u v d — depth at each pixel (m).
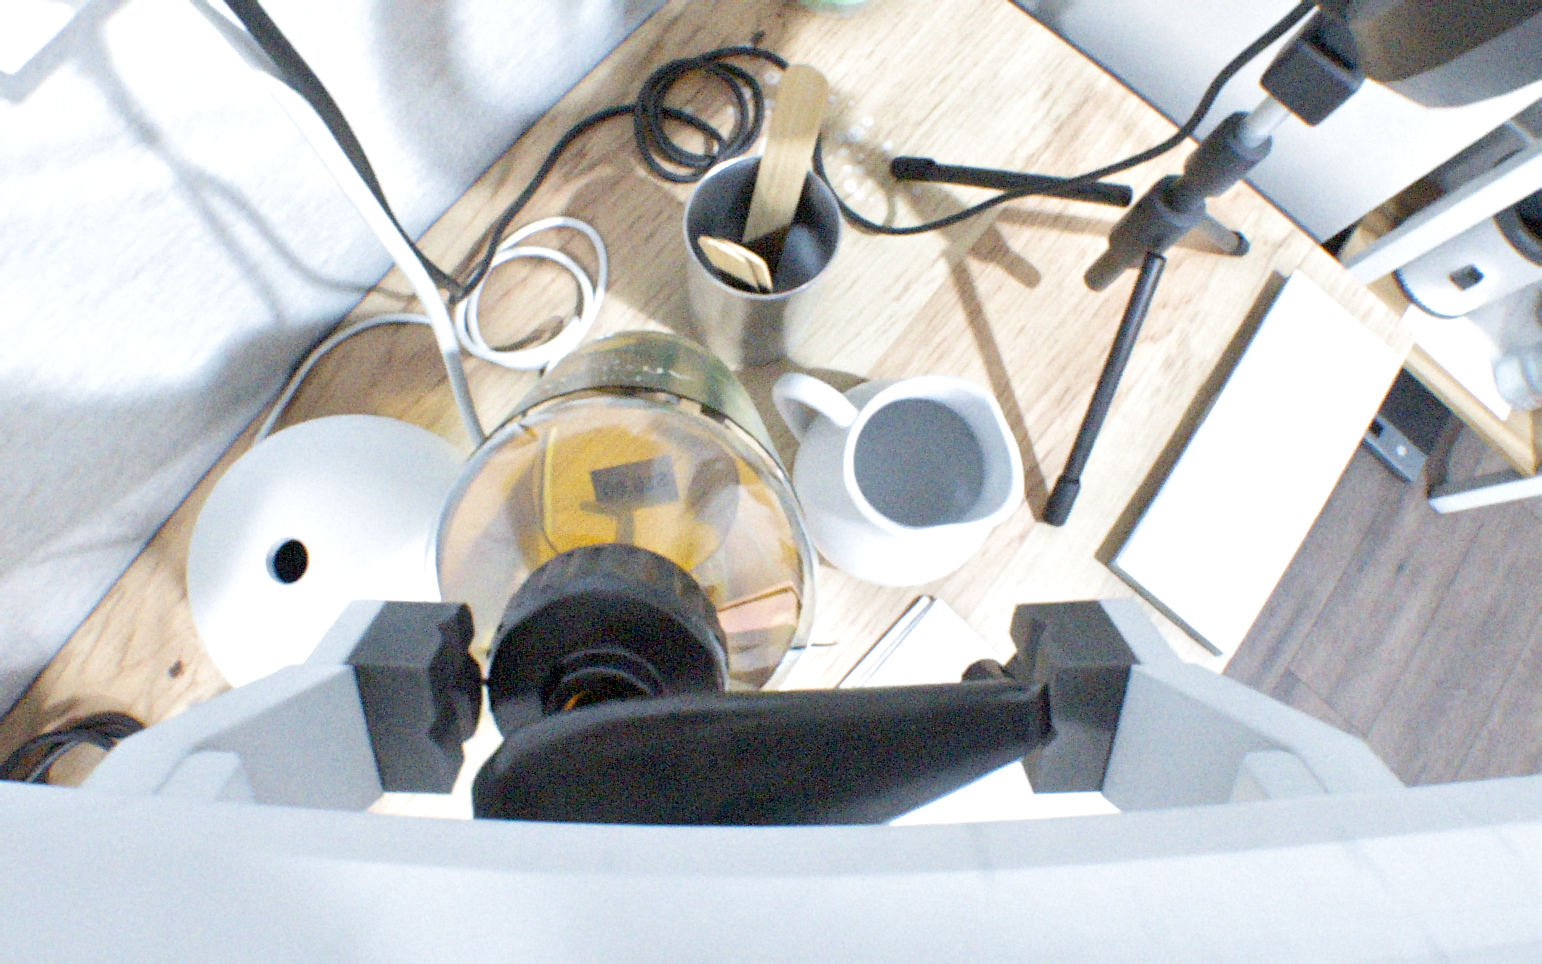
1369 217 1.186
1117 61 0.503
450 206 0.446
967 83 0.471
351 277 0.414
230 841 0.055
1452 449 1.359
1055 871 0.054
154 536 0.408
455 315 0.416
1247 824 0.057
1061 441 0.436
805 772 0.084
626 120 0.456
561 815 0.082
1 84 0.205
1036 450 0.434
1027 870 0.054
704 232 0.393
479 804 0.083
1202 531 0.418
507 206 0.444
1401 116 0.398
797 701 0.085
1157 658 0.092
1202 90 0.476
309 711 0.087
